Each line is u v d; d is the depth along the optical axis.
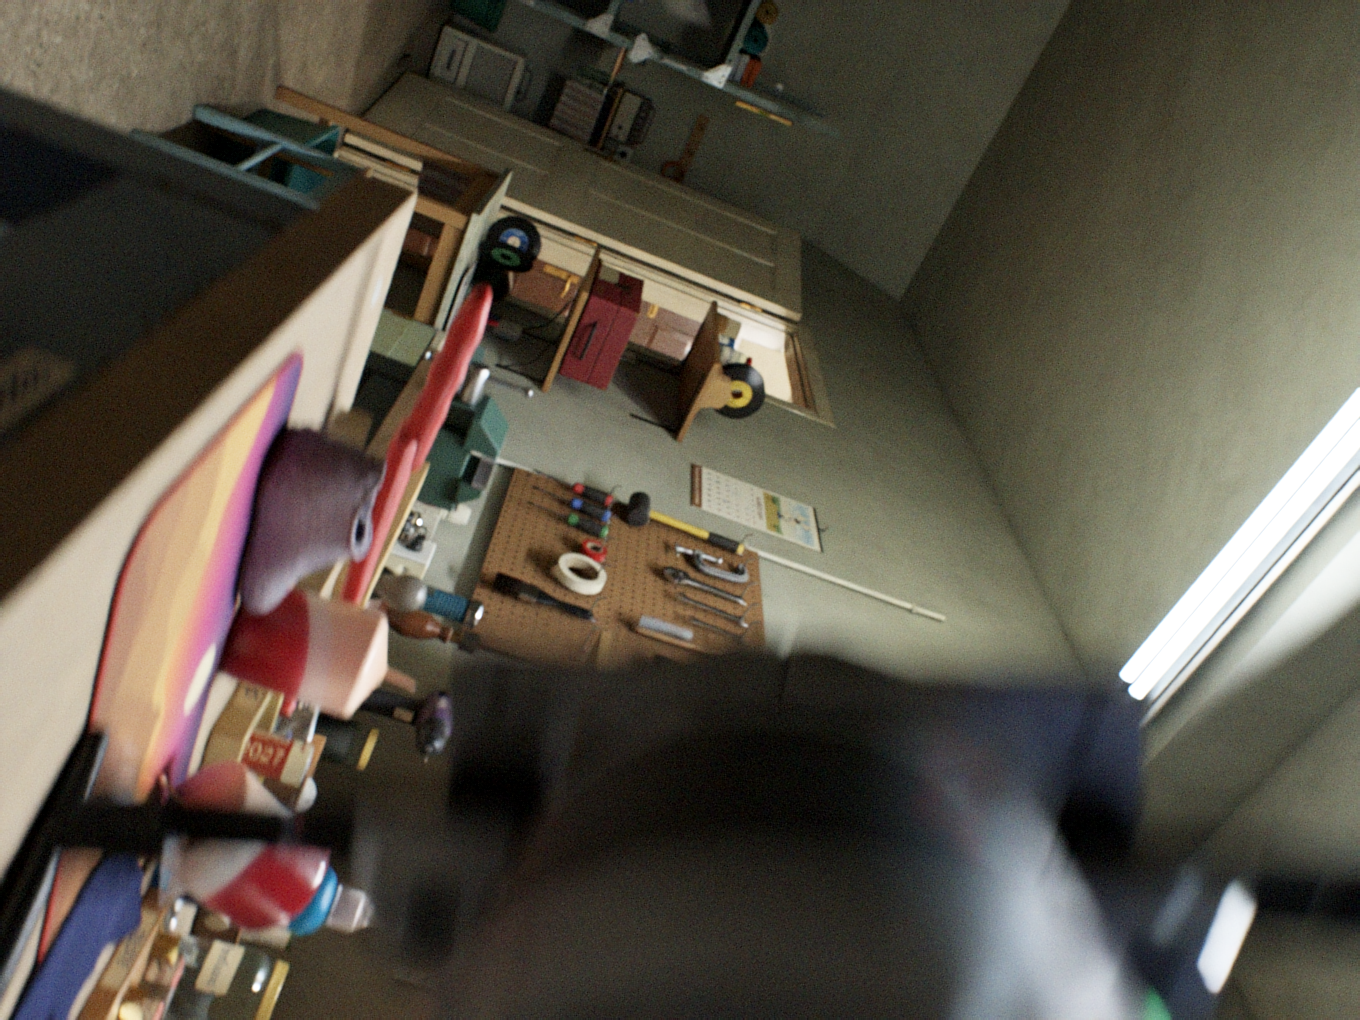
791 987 0.060
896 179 5.910
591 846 0.081
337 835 0.135
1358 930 0.122
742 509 3.097
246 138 2.788
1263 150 3.204
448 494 1.686
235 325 0.484
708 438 3.431
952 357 4.908
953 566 3.338
